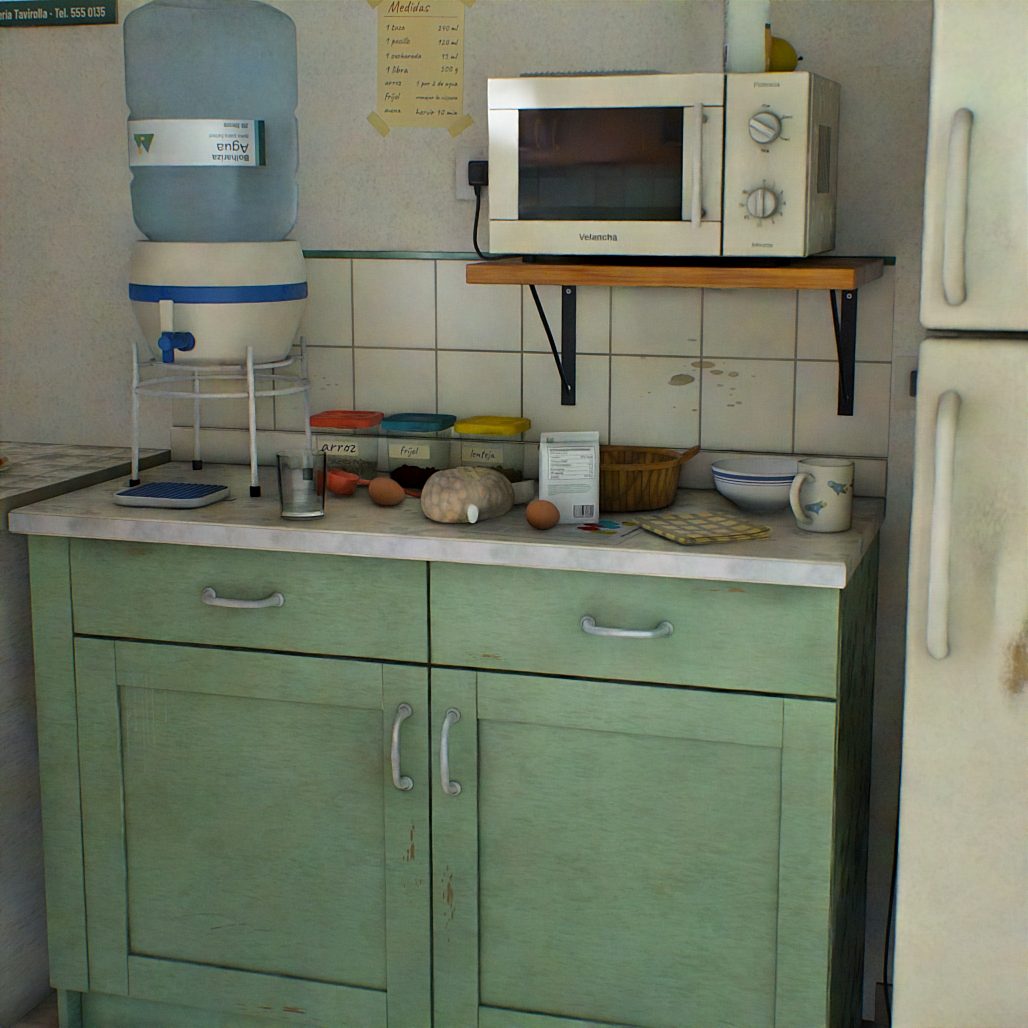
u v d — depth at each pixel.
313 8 2.895
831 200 2.600
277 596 2.555
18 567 2.833
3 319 3.175
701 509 2.640
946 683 2.092
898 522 2.750
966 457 2.040
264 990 2.684
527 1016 2.555
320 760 2.595
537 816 2.504
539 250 2.478
